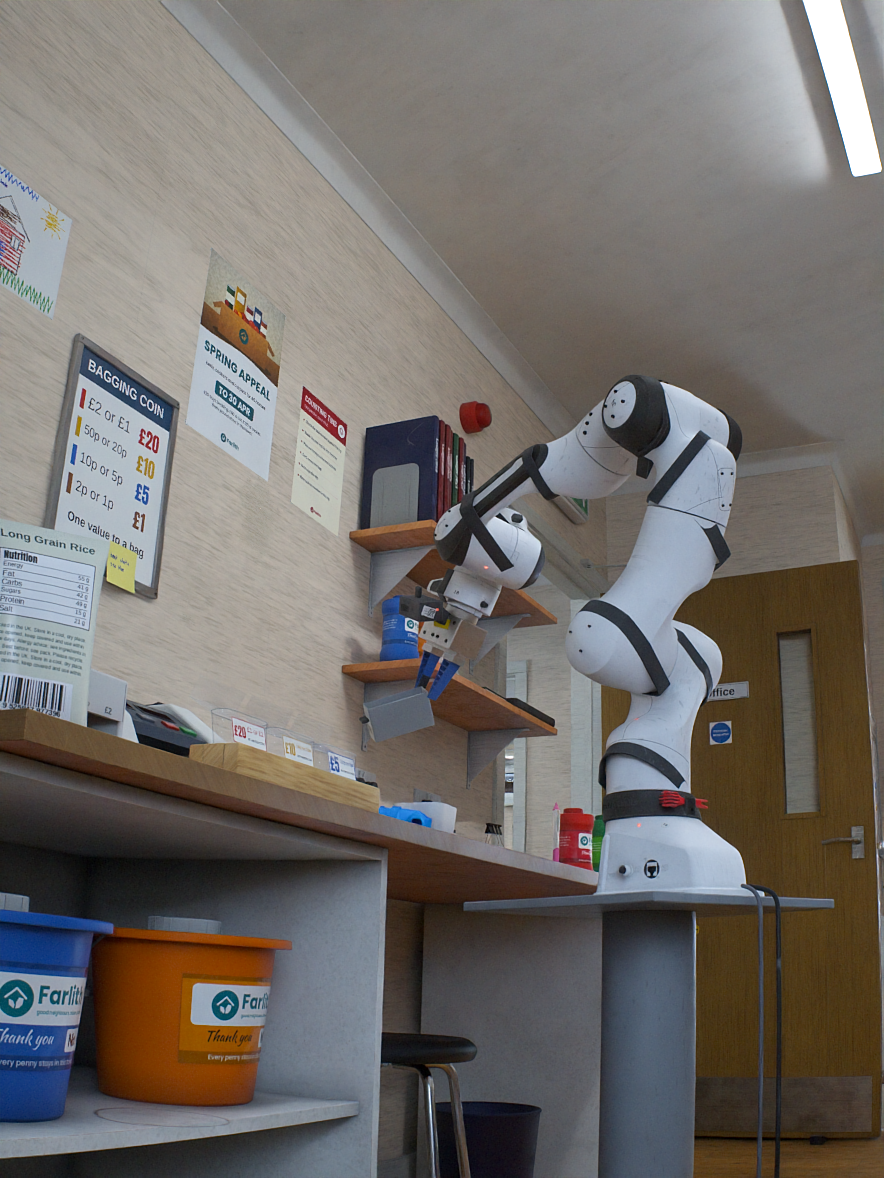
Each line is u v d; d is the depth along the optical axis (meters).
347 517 2.865
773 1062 3.743
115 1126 1.121
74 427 2.000
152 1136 1.135
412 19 2.497
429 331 3.445
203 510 2.333
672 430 1.595
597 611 1.528
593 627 1.516
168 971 1.375
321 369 2.834
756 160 2.909
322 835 1.485
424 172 3.030
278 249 2.712
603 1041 1.421
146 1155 1.620
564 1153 2.538
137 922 1.757
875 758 4.817
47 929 1.124
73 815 1.294
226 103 2.567
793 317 3.623
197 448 2.338
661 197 3.087
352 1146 1.495
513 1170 2.336
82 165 2.089
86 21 2.125
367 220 3.143
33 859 1.727
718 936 3.979
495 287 3.548
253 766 1.359
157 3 2.349
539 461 1.794
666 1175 1.321
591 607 1.541
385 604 2.771
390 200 3.142
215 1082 1.364
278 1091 1.567
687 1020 1.399
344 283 2.994
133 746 1.089
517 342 3.856
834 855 3.878
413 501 2.841
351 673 2.752
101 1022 1.397
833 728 4.018
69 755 1.021
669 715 1.540
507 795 9.968
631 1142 1.340
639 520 4.774
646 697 1.593
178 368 2.308
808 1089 3.655
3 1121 1.056
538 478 1.798
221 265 2.485
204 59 2.500
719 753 4.190
